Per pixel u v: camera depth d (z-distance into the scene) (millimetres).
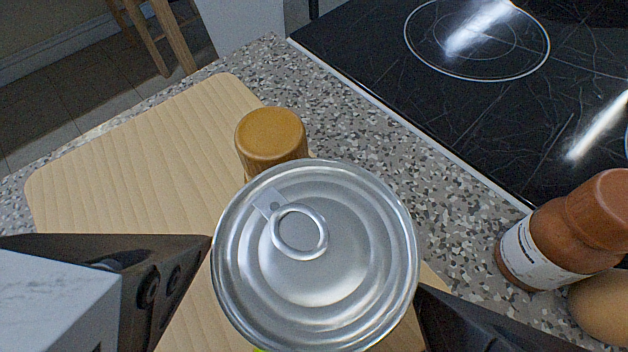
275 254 114
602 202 142
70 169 273
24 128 1580
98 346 54
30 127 1581
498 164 270
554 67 326
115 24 1928
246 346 193
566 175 261
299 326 102
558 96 305
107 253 71
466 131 290
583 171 262
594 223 146
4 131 1577
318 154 287
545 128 287
